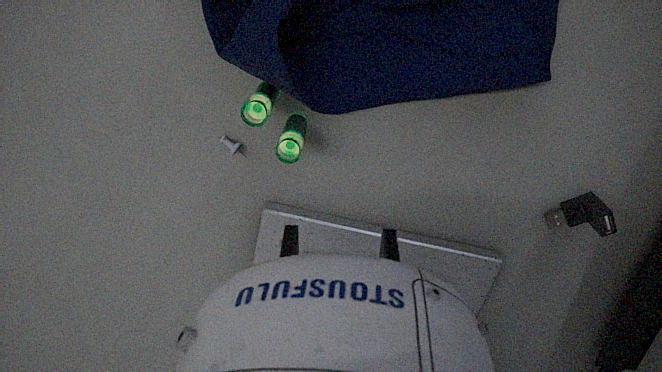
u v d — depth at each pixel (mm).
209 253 354
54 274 370
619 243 337
